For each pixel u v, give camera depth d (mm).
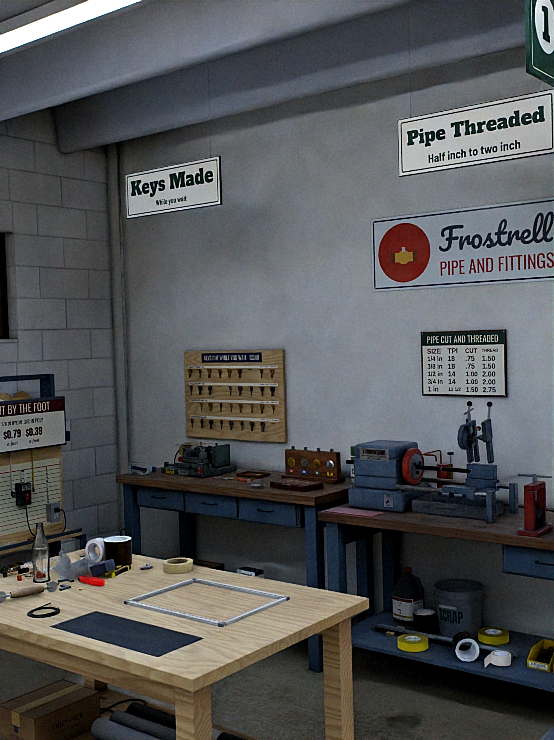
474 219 4546
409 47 3848
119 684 2586
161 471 5484
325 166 5103
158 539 6110
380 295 4919
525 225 4380
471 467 4382
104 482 6224
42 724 3185
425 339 4743
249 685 4461
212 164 4572
